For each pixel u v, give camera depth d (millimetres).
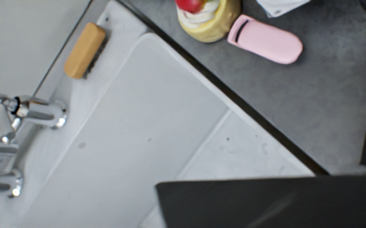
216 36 488
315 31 429
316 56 422
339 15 417
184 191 57
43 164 668
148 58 622
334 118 398
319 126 405
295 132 419
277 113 435
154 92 675
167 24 563
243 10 490
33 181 674
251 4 485
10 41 670
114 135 682
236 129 815
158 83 668
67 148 639
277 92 441
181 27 546
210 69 502
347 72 400
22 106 597
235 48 486
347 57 403
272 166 753
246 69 470
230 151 813
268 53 436
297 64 433
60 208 715
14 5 637
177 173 869
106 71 620
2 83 709
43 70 745
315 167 464
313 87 417
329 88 407
